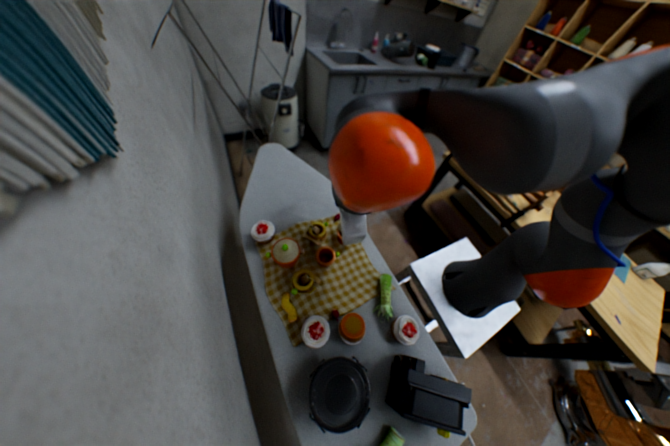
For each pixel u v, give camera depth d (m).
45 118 0.149
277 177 0.696
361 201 0.212
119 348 0.182
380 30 1.809
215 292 0.502
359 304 0.484
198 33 1.263
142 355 0.207
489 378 1.115
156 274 0.290
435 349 0.446
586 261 0.316
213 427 0.274
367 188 0.188
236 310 0.616
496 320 0.687
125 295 0.216
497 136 0.178
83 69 0.206
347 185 0.206
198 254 0.479
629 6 1.213
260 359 0.664
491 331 0.660
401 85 1.833
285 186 0.677
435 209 1.590
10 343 0.106
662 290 0.822
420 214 1.610
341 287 0.503
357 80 1.559
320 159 2.093
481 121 0.188
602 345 0.729
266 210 0.608
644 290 0.803
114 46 0.333
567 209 0.309
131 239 0.259
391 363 0.418
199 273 0.447
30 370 0.110
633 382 0.801
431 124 0.248
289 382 0.373
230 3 1.213
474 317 0.672
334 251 0.517
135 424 0.163
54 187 0.166
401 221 1.760
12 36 0.134
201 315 0.385
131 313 0.215
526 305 1.239
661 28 1.173
